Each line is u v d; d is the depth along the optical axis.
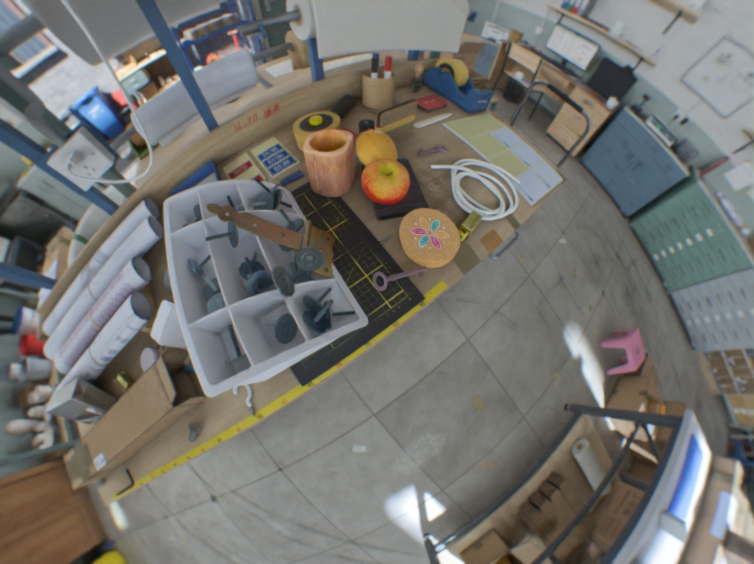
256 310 0.257
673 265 1.067
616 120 1.021
